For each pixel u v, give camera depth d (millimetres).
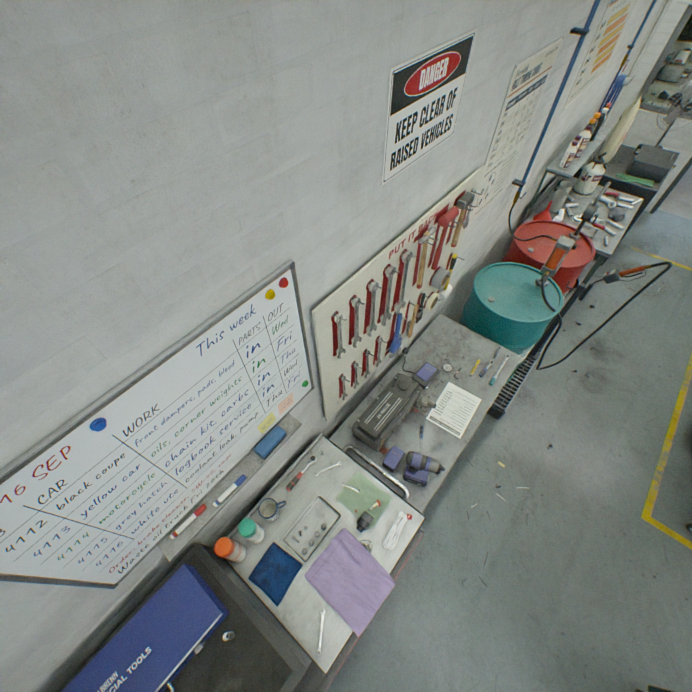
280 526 1557
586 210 2560
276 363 1137
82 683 1035
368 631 2163
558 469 2724
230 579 1256
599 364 3288
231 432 1139
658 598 2237
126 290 629
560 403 3057
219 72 563
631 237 4394
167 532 1147
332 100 775
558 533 2463
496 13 1111
